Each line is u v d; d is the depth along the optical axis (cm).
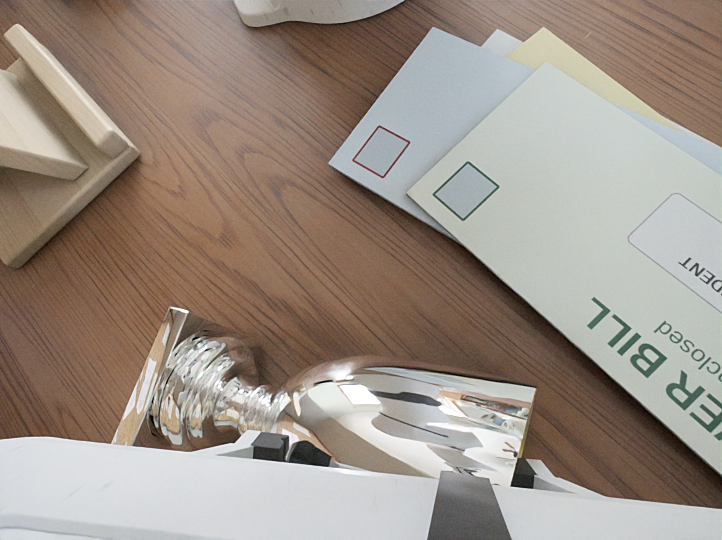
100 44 36.7
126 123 33.9
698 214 22.7
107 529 8.7
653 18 27.3
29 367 29.9
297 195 29.2
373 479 11.4
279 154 30.3
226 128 31.8
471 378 17.6
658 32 27.0
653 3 27.6
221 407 21.5
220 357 22.0
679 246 22.5
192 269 29.3
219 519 9.2
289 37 32.8
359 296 26.5
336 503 10.1
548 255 23.7
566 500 11.0
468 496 9.5
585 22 28.2
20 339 30.6
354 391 17.4
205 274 29.0
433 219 25.9
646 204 23.4
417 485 11.2
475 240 24.7
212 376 21.3
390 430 15.9
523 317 24.3
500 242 24.4
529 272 23.7
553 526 9.8
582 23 28.2
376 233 27.3
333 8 31.3
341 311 26.5
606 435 22.0
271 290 27.8
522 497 11.0
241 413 20.9
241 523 9.1
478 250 24.5
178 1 36.2
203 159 31.5
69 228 32.3
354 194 28.3
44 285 31.4
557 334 23.7
